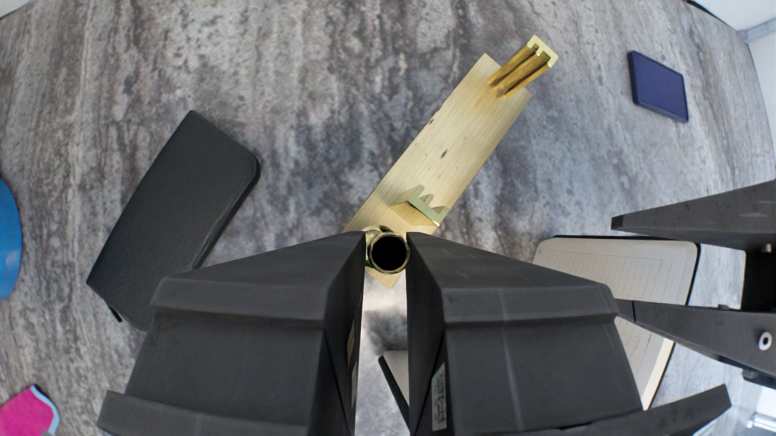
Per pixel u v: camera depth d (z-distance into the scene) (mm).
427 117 337
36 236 270
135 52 294
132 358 285
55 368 267
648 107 376
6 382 248
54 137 277
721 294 404
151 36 297
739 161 423
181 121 278
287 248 85
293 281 51
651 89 375
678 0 417
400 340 325
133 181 292
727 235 100
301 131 318
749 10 367
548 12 365
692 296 390
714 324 92
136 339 287
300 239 315
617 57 380
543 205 353
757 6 340
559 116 360
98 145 286
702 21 427
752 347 78
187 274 52
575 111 364
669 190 385
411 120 334
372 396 319
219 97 307
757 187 86
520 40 357
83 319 277
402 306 327
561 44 366
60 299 273
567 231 356
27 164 270
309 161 318
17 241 253
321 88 322
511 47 354
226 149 283
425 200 147
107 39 288
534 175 352
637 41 389
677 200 388
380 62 332
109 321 283
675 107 382
